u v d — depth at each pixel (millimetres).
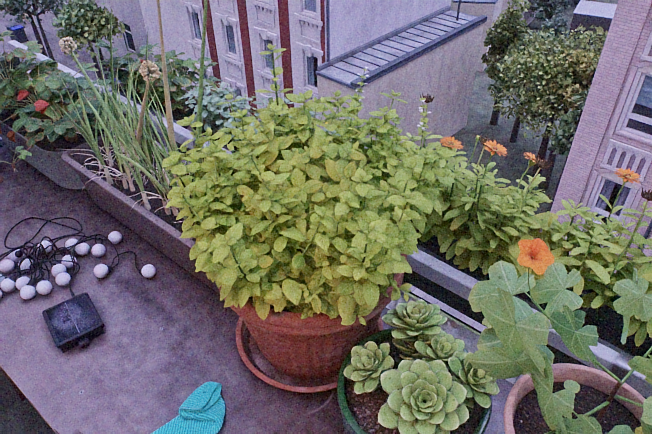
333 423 962
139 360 1070
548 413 662
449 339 866
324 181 823
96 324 1102
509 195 990
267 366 1044
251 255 718
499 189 1051
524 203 1021
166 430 950
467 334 1184
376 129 885
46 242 1299
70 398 1007
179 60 1672
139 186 1207
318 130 772
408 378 798
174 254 1245
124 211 1309
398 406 788
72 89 1508
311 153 750
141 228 1299
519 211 1050
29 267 1251
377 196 736
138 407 991
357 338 937
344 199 696
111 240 1316
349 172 738
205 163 771
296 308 848
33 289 1189
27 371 1053
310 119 813
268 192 709
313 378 1013
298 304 818
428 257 1134
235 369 1051
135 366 1059
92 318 1115
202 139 867
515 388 802
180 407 960
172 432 947
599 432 601
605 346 956
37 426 1805
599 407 712
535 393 825
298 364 961
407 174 730
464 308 1201
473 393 808
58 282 1207
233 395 1007
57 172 1468
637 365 716
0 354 1085
